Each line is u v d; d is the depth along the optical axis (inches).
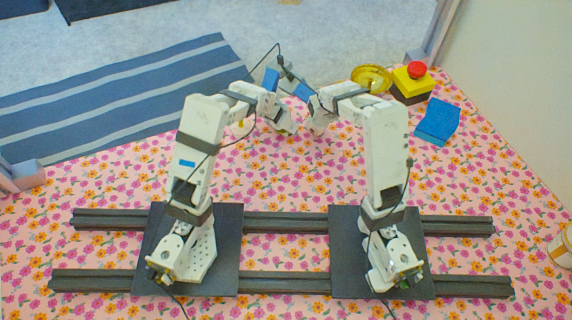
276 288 23.84
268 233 26.92
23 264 25.37
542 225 28.04
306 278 24.28
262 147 30.90
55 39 79.09
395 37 82.91
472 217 26.85
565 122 26.71
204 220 22.24
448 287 24.22
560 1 24.49
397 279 22.79
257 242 26.64
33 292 24.46
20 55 76.34
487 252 26.80
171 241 21.93
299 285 23.98
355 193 28.93
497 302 25.03
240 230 25.53
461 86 34.72
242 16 85.01
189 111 19.96
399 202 20.76
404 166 20.55
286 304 24.51
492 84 31.44
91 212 26.15
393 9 87.97
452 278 24.53
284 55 78.91
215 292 23.37
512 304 25.00
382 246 22.73
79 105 69.81
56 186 28.46
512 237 27.46
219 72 75.35
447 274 24.66
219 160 30.11
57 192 28.20
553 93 26.84
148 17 83.75
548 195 29.38
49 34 79.80
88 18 82.71
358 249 25.10
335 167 30.11
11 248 25.91
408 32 83.90
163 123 68.28
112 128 67.33
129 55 77.42
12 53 76.54
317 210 28.08
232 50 78.44
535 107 28.47
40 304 24.10
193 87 73.05
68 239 26.35
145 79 73.72
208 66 76.12
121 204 27.85
